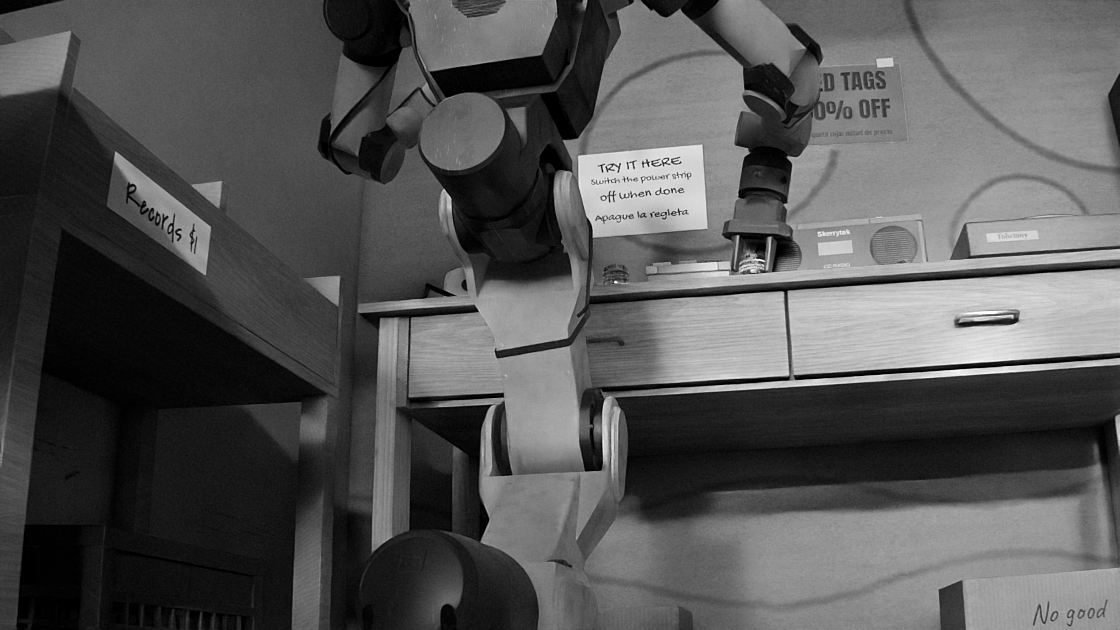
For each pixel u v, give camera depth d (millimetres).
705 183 2505
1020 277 1731
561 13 1348
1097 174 2336
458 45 1347
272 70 2167
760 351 1777
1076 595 1682
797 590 2191
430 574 955
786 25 1563
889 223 1853
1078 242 1717
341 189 2520
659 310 1830
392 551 982
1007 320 1714
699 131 2548
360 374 2518
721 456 2306
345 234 2530
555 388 1464
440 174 1220
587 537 1414
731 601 2210
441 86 1386
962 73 2472
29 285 858
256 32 2097
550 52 1340
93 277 1031
